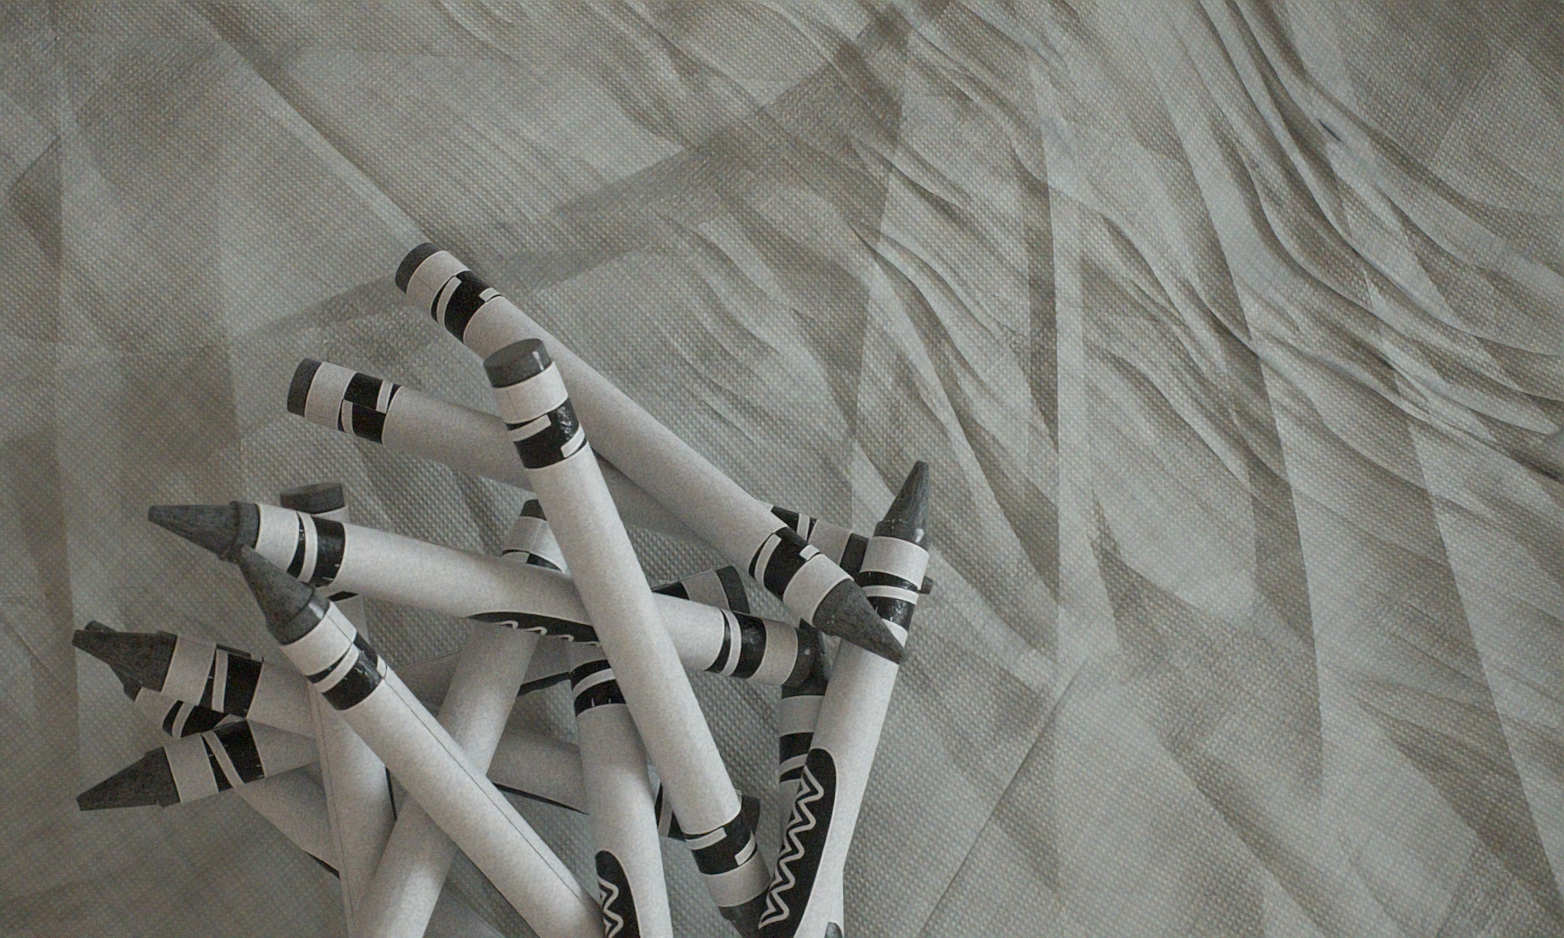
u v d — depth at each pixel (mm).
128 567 479
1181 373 486
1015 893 464
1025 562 478
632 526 480
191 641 432
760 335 488
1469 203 492
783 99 499
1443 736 470
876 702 442
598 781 433
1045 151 496
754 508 447
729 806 435
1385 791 468
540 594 428
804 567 441
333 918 465
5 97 500
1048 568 478
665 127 498
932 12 502
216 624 477
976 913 464
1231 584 477
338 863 431
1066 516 480
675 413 485
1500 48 499
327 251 493
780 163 496
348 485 483
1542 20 500
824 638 475
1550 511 479
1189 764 469
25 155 497
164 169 496
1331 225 492
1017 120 497
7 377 488
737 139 497
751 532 444
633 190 495
